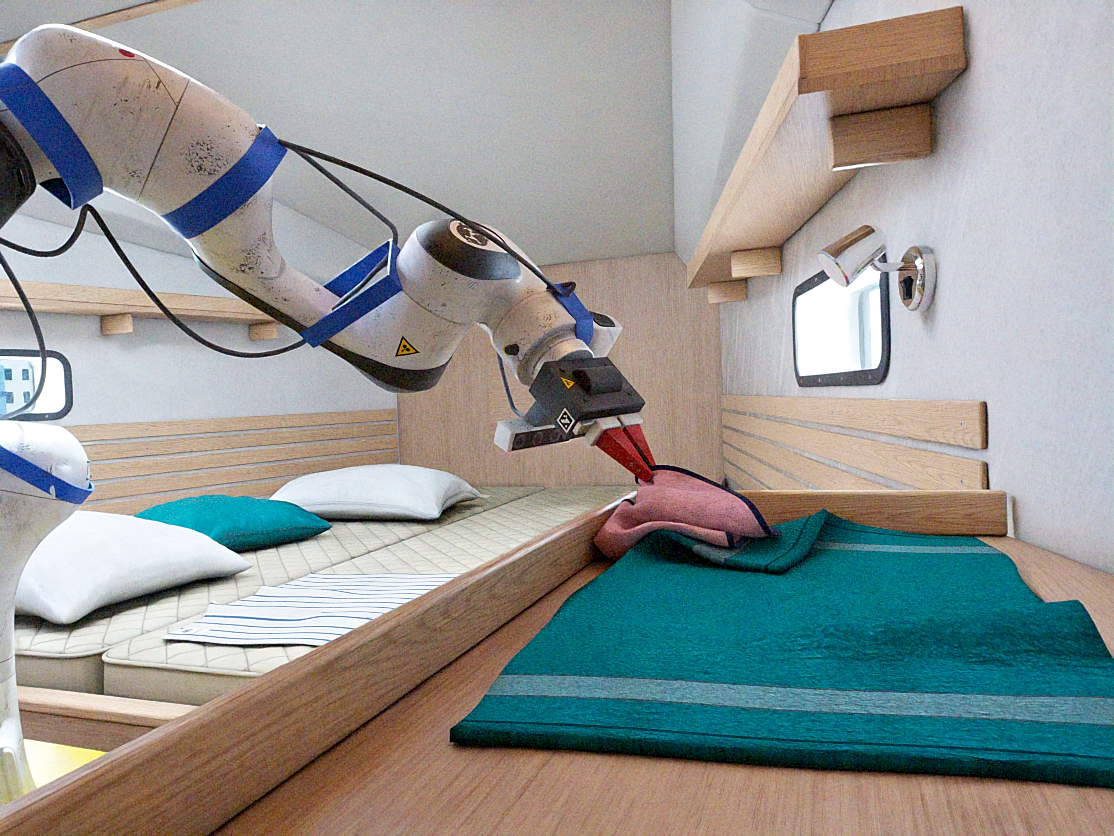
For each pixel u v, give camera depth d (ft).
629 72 6.006
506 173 7.563
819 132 2.952
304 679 0.995
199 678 3.518
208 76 6.264
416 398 10.376
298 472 9.138
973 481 2.446
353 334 2.473
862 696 1.105
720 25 4.618
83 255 7.276
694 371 9.136
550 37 5.657
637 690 1.165
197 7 5.500
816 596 1.638
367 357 2.496
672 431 9.250
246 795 0.893
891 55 2.467
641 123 6.660
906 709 1.055
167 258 7.933
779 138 3.002
